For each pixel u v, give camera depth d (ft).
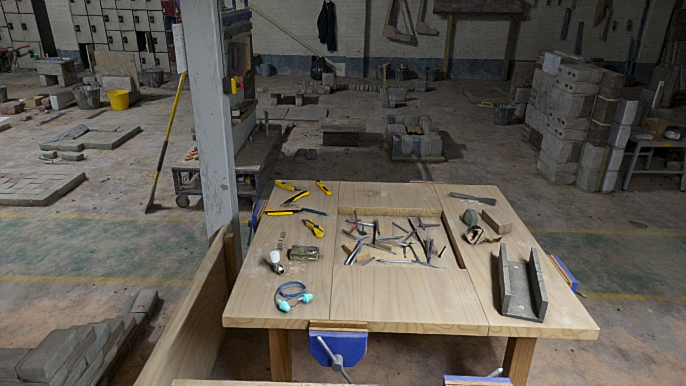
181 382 3.931
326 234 6.308
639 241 11.843
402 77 31.656
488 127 21.362
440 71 32.610
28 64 31.807
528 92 22.671
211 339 7.461
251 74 15.129
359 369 7.698
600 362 7.968
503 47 31.840
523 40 31.621
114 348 7.421
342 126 18.329
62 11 31.153
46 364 5.784
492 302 5.006
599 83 13.864
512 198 14.127
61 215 12.572
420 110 24.125
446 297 5.070
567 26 31.189
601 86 13.799
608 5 30.604
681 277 10.394
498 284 5.314
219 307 7.874
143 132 19.659
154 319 8.757
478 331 4.708
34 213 12.654
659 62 31.734
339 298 5.017
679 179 15.442
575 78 13.876
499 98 25.642
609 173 14.365
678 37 30.265
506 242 6.200
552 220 12.824
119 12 30.063
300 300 4.887
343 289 5.168
